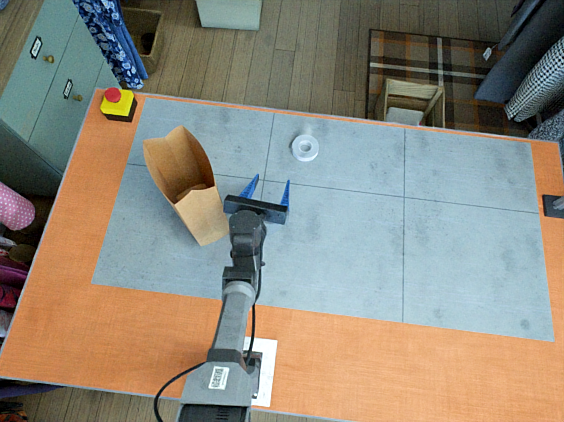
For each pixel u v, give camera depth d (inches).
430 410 33.13
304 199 39.61
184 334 34.70
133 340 34.39
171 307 35.49
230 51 82.42
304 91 79.38
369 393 33.45
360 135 42.49
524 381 34.17
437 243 38.38
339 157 41.45
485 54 60.63
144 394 32.90
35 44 46.61
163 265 36.79
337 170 40.90
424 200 39.97
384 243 38.21
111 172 40.07
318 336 34.98
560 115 45.33
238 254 26.85
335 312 35.73
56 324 34.68
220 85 79.26
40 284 35.87
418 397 33.46
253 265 26.45
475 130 77.03
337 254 37.68
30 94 46.76
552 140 47.55
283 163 41.00
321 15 86.77
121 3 86.21
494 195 40.41
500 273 37.50
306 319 35.47
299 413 32.75
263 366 33.33
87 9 58.18
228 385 18.32
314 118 43.09
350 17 86.79
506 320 35.94
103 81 63.28
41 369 33.35
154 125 42.16
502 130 77.22
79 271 36.39
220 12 80.69
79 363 33.61
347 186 40.27
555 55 43.89
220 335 21.25
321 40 84.24
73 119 56.16
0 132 45.52
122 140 41.43
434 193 40.29
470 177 41.07
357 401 33.20
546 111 64.80
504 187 40.77
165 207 38.86
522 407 33.43
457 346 35.03
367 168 41.08
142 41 80.61
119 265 36.67
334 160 41.30
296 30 85.00
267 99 78.40
